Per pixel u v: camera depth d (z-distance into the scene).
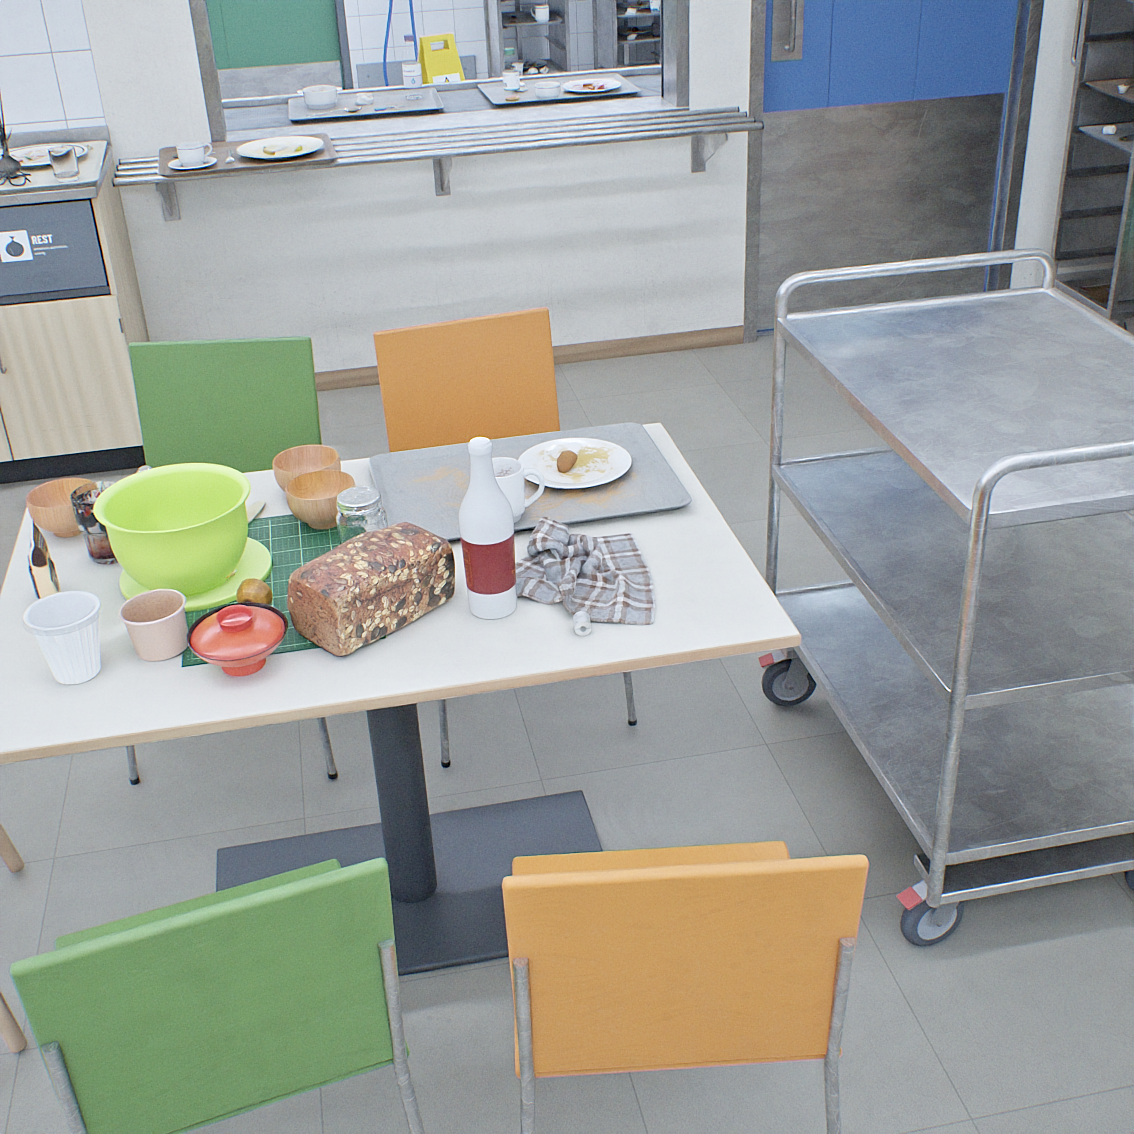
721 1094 2.237
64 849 2.822
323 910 1.524
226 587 2.212
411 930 2.559
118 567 2.311
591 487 2.487
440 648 2.057
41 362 4.117
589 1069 1.727
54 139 4.327
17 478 4.344
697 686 3.235
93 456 4.360
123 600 2.216
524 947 1.552
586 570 2.188
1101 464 2.142
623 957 1.573
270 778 2.998
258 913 1.487
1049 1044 2.298
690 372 4.920
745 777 2.937
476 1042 2.349
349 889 1.519
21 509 4.182
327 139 4.414
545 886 1.487
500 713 3.173
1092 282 5.086
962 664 2.125
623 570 2.228
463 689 1.981
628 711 3.099
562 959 1.570
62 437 4.238
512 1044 2.343
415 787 2.502
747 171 4.837
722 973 1.603
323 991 1.609
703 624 2.085
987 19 4.812
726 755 3.005
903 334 2.660
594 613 2.116
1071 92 4.944
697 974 1.601
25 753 1.886
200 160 4.169
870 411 2.334
